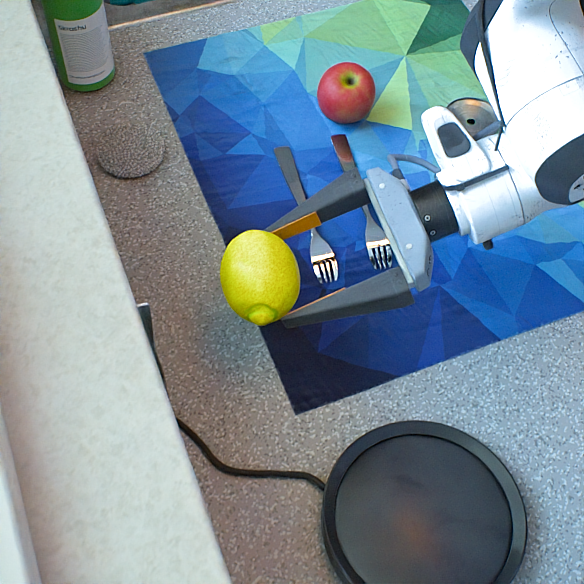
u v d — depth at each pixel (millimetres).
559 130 688
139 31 1160
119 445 598
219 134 1059
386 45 1153
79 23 1009
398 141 1059
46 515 570
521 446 843
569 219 998
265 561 777
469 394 873
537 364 894
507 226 804
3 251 686
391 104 1094
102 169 1026
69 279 673
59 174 731
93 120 1069
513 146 737
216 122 1070
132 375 628
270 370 883
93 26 1023
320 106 1051
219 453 833
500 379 883
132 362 634
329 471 825
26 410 611
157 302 925
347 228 984
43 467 588
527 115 706
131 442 600
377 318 919
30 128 759
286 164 1030
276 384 875
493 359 896
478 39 734
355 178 855
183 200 1003
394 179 838
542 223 993
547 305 932
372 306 800
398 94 1104
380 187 836
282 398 866
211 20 1175
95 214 708
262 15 1183
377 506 791
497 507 793
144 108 1082
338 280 944
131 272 946
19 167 734
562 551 788
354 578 750
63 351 638
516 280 949
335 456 834
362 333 908
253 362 888
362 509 789
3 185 723
